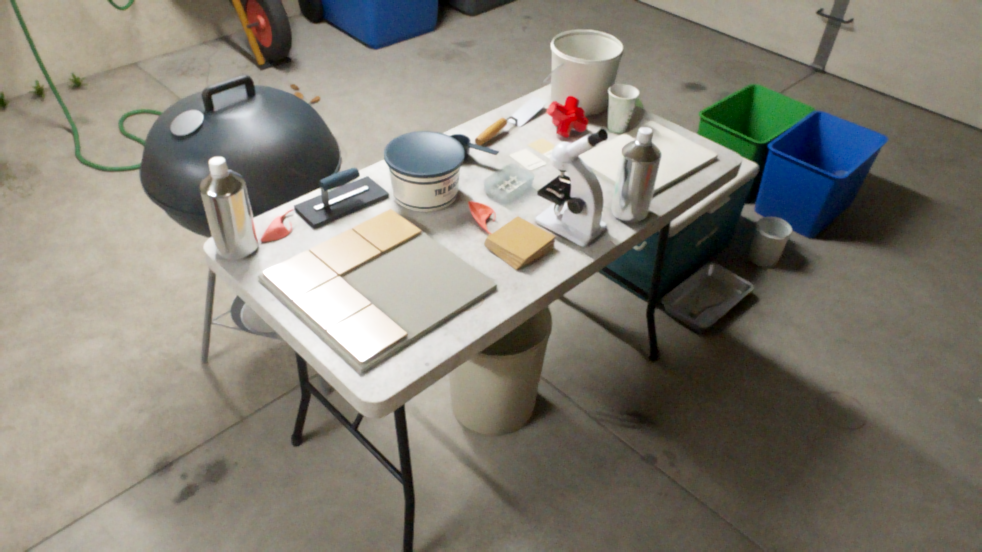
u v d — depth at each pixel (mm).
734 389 2354
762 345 2500
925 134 3557
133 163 3148
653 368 2406
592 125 2066
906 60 3682
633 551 1939
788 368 2428
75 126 3269
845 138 3046
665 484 2089
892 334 2562
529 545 1939
